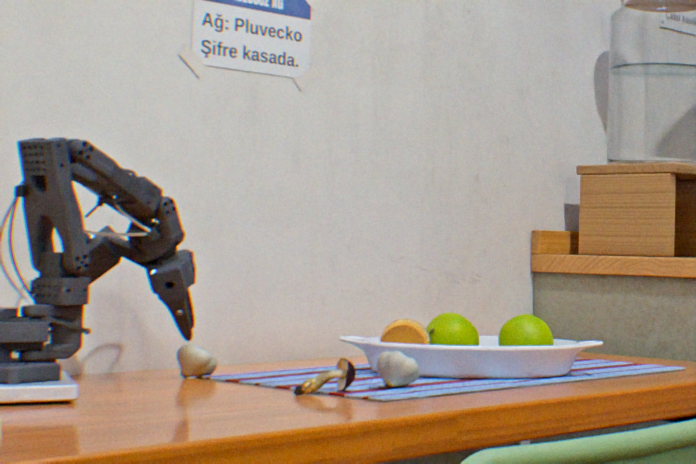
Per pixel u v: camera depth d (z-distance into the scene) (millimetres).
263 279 1803
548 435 1434
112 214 1628
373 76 1965
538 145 2255
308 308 1863
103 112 1621
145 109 1666
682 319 2046
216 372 1644
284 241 1832
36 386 1295
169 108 1693
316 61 1882
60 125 1577
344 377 1446
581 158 2345
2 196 1520
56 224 1371
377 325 1963
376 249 1964
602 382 1623
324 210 1888
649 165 2165
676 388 1622
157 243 1508
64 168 1371
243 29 1783
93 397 1365
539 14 2263
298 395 1420
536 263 2222
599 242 2219
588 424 1487
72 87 1589
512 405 1390
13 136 1531
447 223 2081
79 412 1248
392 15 1997
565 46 2316
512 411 1389
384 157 1980
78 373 1589
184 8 1713
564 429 1454
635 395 1557
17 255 1532
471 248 2122
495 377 1595
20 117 1538
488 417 1360
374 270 1960
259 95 1803
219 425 1181
